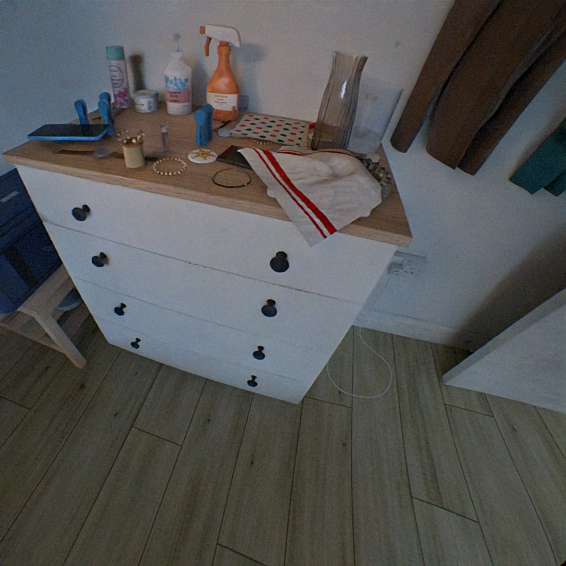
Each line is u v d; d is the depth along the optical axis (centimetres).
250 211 44.2
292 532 71.1
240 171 50.6
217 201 44.7
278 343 69.3
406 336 122.8
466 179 74.9
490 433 92.4
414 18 56.6
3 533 68.0
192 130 64.9
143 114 72.8
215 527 71.0
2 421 85.9
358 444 88.5
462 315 107.7
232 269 55.8
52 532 68.5
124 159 52.0
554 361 81.7
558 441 92.1
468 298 101.4
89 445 83.1
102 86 87.5
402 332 121.7
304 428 92.2
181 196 46.1
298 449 86.9
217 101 67.5
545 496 80.7
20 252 72.0
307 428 92.2
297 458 84.8
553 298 69.7
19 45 85.4
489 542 72.5
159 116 71.9
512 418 96.6
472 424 94.3
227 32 58.3
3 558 65.0
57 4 74.2
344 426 93.0
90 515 71.1
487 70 48.1
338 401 100.0
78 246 67.0
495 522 75.5
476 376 96.5
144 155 53.6
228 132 62.5
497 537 73.3
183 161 51.5
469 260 90.9
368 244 43.5
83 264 71.9
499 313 101.7
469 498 78.9
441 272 97.4
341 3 58.7
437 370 110.2
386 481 80.8
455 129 55.6
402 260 94.9
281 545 69.2
